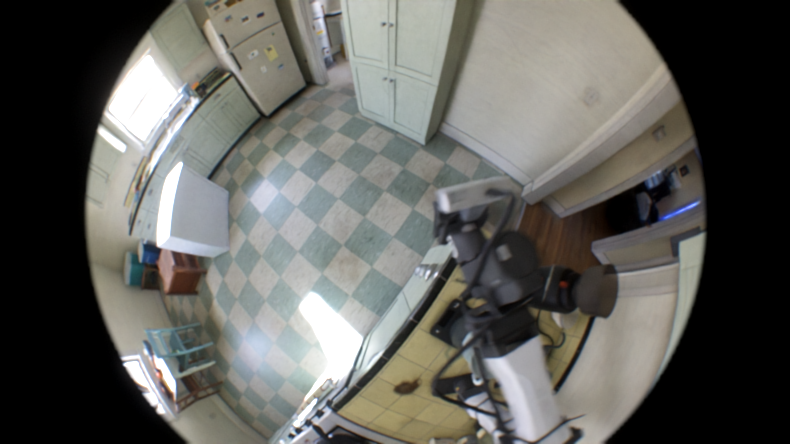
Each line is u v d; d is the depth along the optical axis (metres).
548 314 0.432
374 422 0.316
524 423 0.065
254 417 0.680
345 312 1.236
